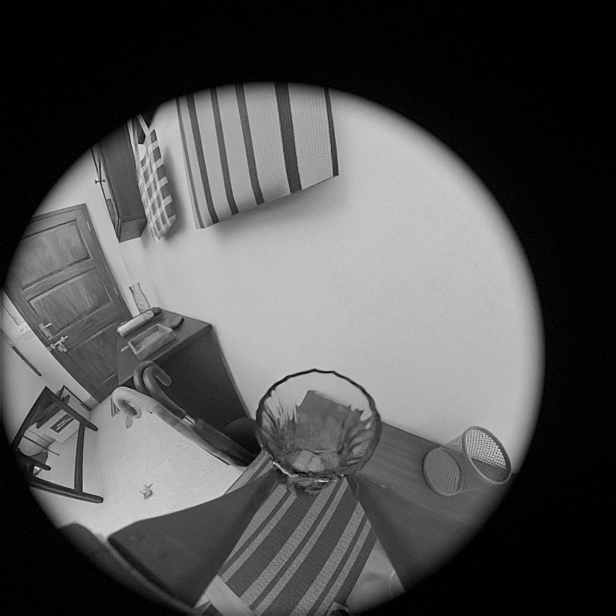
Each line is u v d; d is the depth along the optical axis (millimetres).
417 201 73
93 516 416
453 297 97
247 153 95
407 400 200
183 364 427
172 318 581
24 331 525
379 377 219
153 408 221
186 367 439
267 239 204
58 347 829
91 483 592
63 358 890
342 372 267
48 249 510
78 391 1087
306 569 89
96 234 821
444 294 103
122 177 216
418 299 127
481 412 110
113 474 691
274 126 66
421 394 177
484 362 93
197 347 451
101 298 1103
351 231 133
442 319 116
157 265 537
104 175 181
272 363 396
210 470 794
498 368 81
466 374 115
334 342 244
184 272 418
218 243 266
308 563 95
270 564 99
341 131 62
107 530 380
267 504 166
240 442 687
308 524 136
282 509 158
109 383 1394
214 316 450
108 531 378
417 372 168
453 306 101
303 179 98
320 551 105
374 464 185
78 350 1021
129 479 686
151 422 1102
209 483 726
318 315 235
